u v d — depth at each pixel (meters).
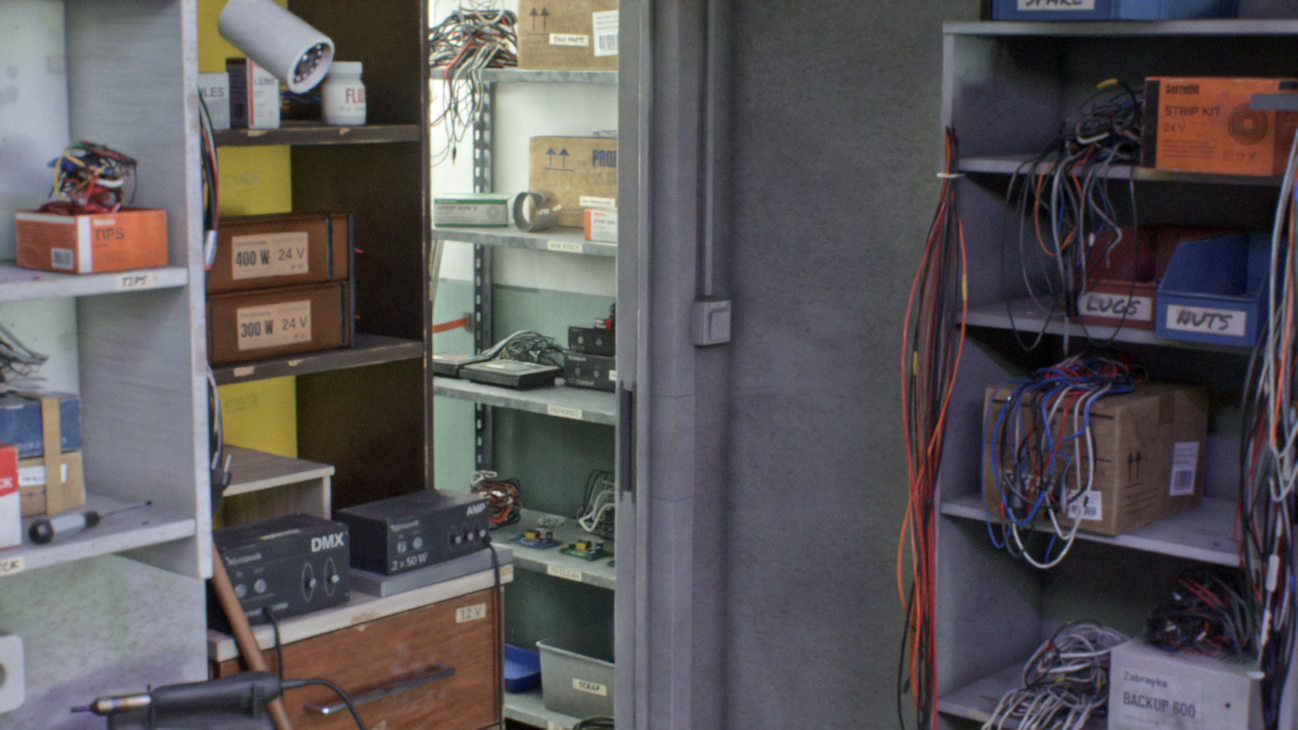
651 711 3.880
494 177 5.363
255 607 2.499
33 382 2.178
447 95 5.446
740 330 3.841
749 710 3.938
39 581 2.218
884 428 3.646
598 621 5.298
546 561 4.853
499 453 5.473
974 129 3.115
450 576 2.741
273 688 2.239
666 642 3.833
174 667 2.374
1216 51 3.130
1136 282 3.152
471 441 5.542
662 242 3.722
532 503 5.411
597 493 5.246
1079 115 3.025
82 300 2.198
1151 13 2.762
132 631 2.322
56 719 2.255
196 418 2.089
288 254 2.659
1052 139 3.306
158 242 2.061
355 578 2.675
